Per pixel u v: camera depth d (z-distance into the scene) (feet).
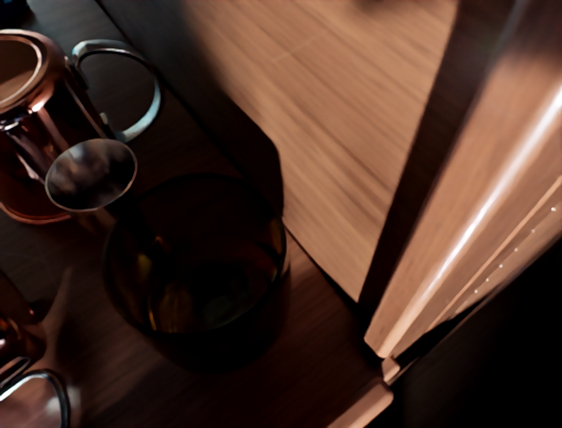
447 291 0.544
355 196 0.557
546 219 0.713
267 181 0.852
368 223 0.567
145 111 1.102
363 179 0.515
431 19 0.308
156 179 0.986
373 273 0.643
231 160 1.008
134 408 0.729
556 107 0.224
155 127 1.072
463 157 0.297
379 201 0.510
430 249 0.396
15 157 0.760
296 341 0.781
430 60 0.329
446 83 0.328
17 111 0.710
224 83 0.759
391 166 0.450
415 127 0.385
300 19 0.449
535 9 0.203
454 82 0.321
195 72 0.874
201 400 0.734
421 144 0.390
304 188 0.698
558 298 3.827
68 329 0.805
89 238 0.908
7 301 0.683
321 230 0.736
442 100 0.340
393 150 0.431
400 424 3.330
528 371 3.507
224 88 0.773
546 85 0.219
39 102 0.729
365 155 0.482
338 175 0.566
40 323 0.769
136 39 1.183
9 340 0.609
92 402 0.736
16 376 0.666
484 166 0.285
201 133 1.058
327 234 0.722
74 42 1.261
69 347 0.787
